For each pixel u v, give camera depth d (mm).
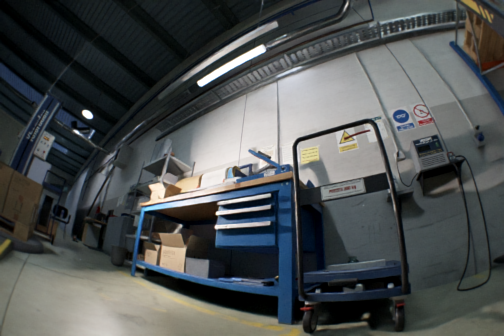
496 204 911
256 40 4263
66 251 1586
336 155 1974
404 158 1549
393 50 2127
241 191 1385
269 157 1433
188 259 1457
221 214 1342
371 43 2304
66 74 6176
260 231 1167
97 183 7303
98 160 9478
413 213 1352
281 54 3376
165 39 5757
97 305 552
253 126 2831
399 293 575
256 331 717
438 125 1488
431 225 1224
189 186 2412
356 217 1609
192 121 3938
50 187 1700
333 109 2240
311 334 661
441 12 1615
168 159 2714
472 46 1225
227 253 2117
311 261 1635
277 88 2924
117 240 3004
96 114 8662
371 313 834
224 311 1037
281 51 3198
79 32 4299
